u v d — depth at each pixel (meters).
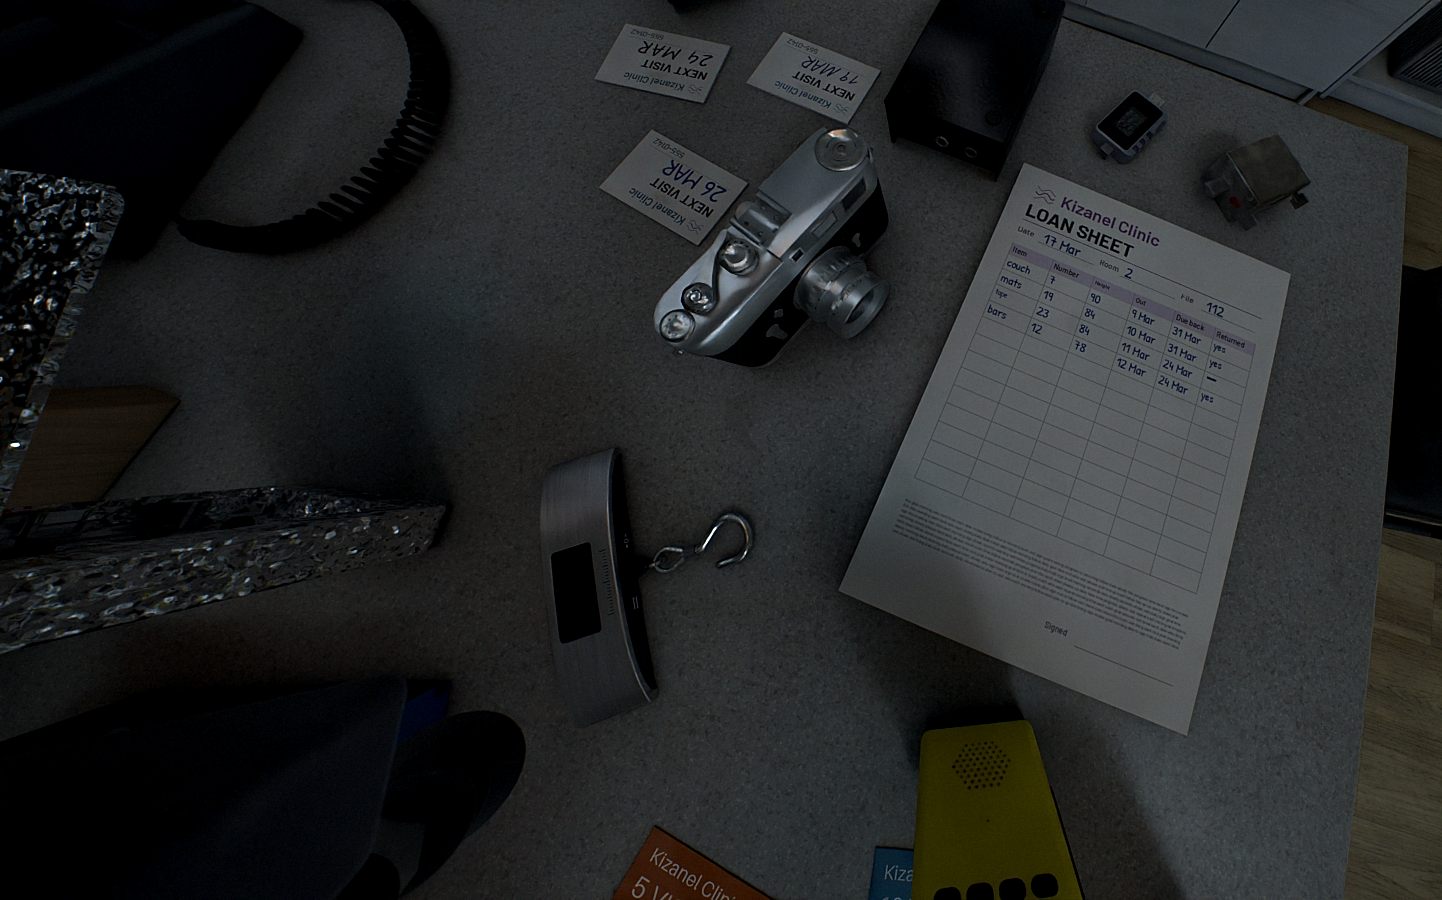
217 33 0.238
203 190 0.242
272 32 0.257
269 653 0.191
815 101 0.285
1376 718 0.870
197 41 0.233
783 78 0.287
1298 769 0.211
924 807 0.153
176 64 0.228
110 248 0.219
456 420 0.222
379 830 0.061
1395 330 0.277
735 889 0.183
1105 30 1.271
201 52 0.234
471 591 0.204
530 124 0.268
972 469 0.230
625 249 0.252
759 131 0.278
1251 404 0.250
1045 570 0.220
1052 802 0.153
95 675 0.183
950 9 0.260
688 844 0.186
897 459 0.228
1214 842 0.201
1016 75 0.251
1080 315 0.256
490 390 0.227
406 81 0.269
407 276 0.239
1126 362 0.251
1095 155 0.293
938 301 0.259
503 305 0.239
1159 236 0.273
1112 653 0.212
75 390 0.195
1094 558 0.223
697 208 0.260
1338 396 0.263
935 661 0.212
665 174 0.264
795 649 0.209
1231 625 0.226
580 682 0.187
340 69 0.268
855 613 0.215
